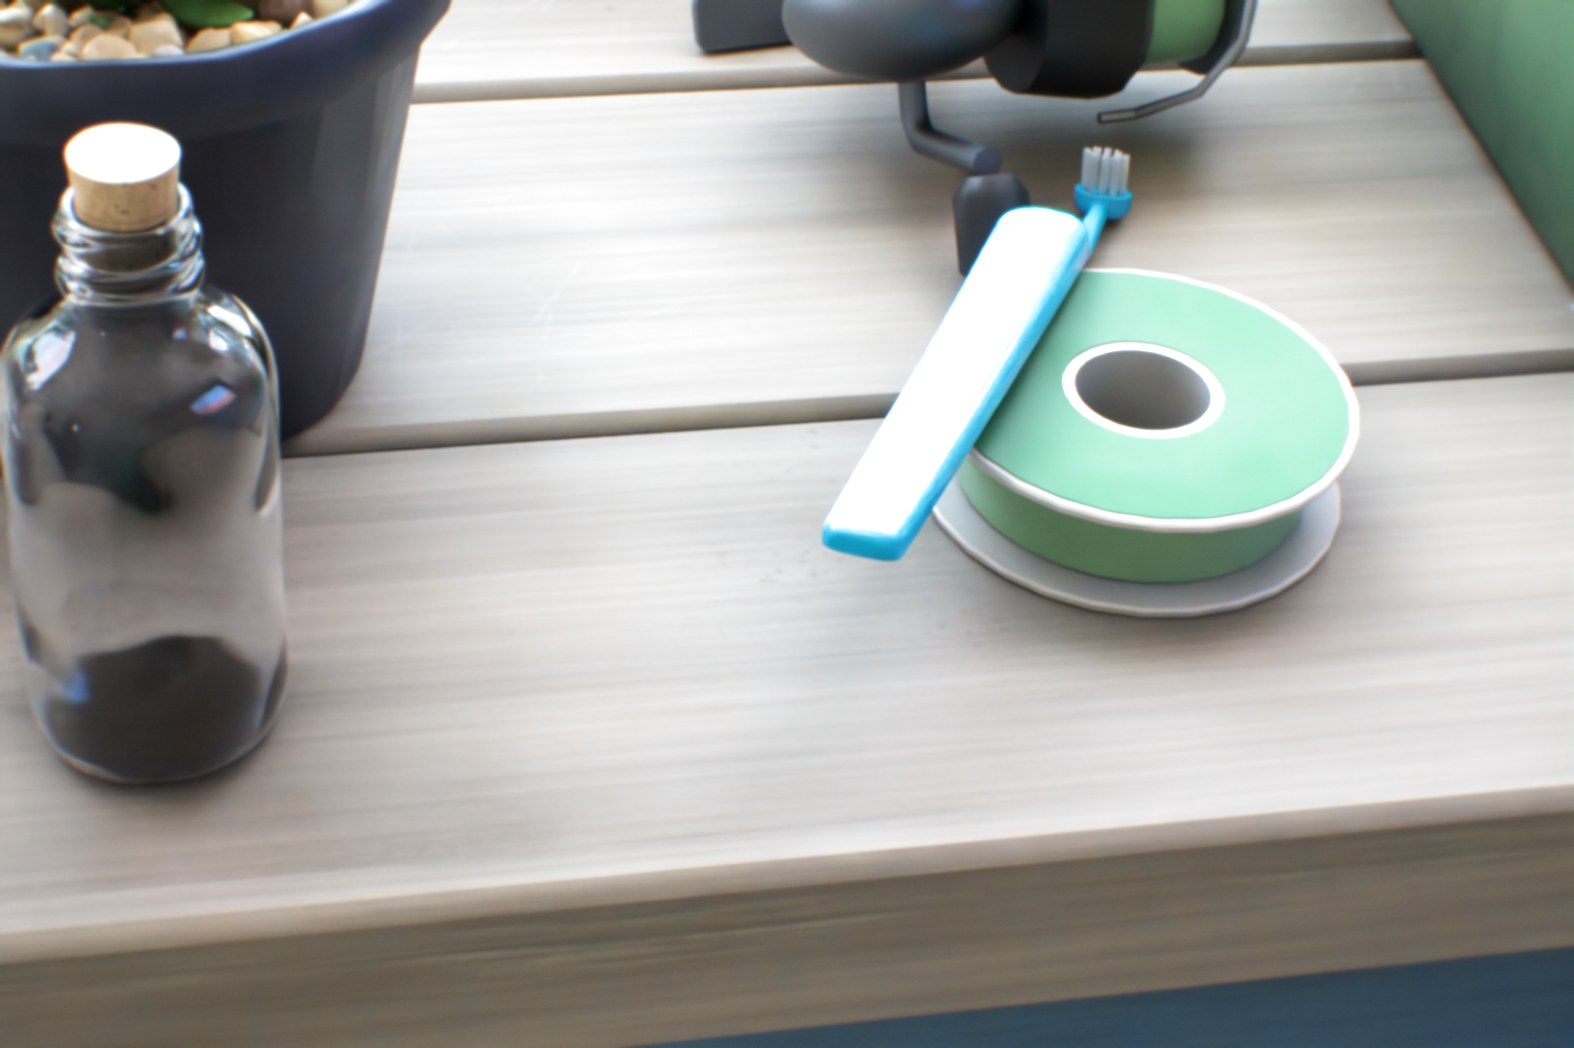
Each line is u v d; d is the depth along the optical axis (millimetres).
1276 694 511
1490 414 577
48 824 468
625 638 510
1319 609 529
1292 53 680
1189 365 547
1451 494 557
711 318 584
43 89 463
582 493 539
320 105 485
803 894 474
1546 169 614
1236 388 542
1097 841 483
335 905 459
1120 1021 541
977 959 491
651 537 531
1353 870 496
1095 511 513
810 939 481
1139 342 552
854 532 476
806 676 506
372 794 478
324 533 526
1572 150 602
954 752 494
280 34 476
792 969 484
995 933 488
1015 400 535
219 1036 467
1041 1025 537
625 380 567
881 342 582
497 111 636
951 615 521
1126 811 486
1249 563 532
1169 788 491
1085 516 513
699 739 492
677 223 608
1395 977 548
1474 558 543
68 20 499
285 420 539
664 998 482
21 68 463
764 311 587
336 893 461
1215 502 516
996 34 609
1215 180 635
